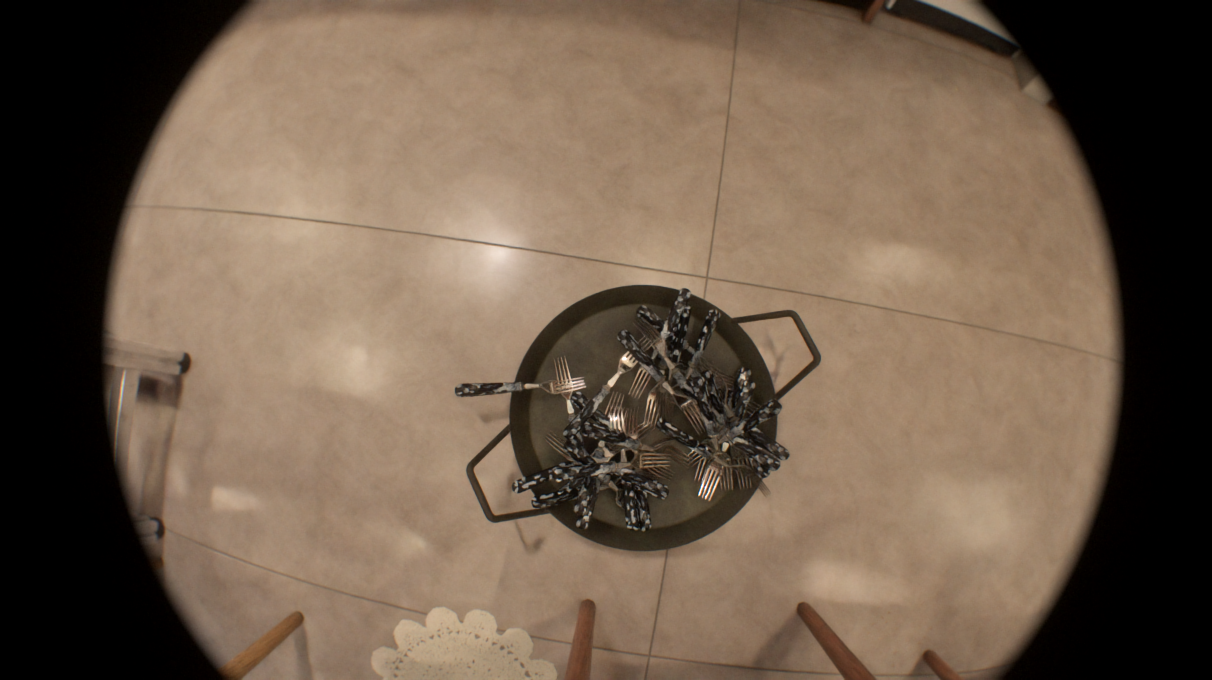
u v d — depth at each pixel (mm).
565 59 770
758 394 676
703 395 589
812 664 629
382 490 666
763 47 775
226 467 669
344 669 625
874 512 661
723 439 616
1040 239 726
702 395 590
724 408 627
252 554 649
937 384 689
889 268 716
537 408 682
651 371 632
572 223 725
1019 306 708
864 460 672
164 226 730
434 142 747
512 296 708
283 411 682
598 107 755
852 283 712
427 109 756
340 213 729
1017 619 631
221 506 659
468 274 713
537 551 654
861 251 720
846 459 673
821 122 753
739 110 755
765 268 715
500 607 642
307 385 688
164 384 687
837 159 743
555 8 787
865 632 635
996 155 749
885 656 629
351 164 742
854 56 775
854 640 633
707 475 658
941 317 704
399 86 764
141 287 713
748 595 645
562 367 690
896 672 624
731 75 766
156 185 744
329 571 647
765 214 728
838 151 745
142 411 680
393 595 643
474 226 725
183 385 687
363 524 658
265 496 663
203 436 675
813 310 705
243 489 664
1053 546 648
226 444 674
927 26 791
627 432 641
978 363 693
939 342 698
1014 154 750
